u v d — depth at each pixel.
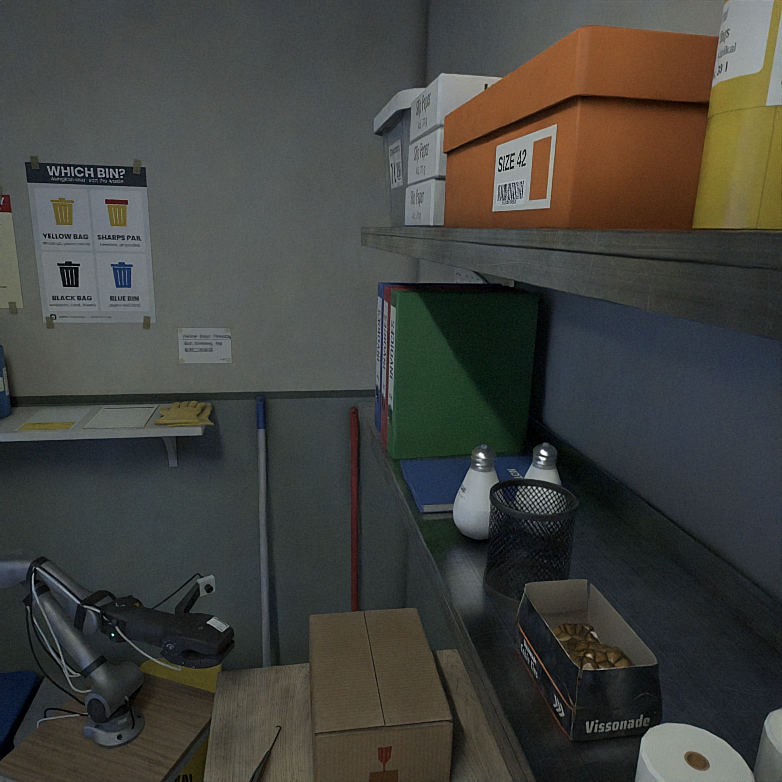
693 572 0.620
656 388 0.685
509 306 0.907
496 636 0.525
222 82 1.619
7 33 1.509
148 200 1.659
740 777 0.327
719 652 0.512
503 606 0.567
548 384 0.961
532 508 0.619
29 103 1.554
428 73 1.670
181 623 1.214
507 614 0.555
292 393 1.865
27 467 1.781
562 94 0.361
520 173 0.436
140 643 1.984
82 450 1.796
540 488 0.675
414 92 0.808
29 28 1.514
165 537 1.909
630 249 0.272
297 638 2.083
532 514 0.536
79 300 1.691
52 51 1.534
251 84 1.632
